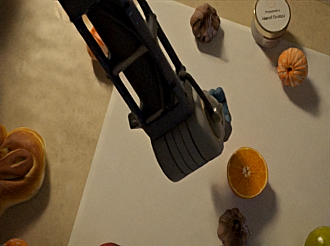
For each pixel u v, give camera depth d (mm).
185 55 888
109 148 836
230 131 711
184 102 509
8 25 907
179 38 898
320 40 899
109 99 864
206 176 822
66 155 834
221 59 885
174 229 797
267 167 827
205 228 797
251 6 920
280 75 848
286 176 823
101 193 814
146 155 833
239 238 753
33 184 788
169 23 907
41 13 914
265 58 886
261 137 843
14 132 797
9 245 752
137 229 796
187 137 530
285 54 839
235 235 755
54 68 881
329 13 916
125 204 808
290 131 846
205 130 524
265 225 799
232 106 859
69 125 850
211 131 534
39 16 912
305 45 896
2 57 888
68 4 451
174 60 535
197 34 873
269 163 829
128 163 829
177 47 892
